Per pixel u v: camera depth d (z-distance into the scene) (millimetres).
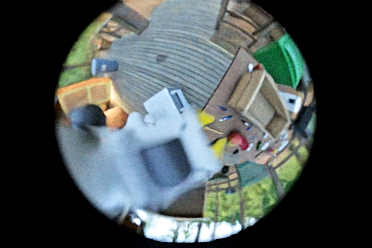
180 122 57
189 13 367
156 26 585
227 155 1632
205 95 1096
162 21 513
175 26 585
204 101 1144
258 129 366
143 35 700
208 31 562
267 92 182
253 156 509
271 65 239
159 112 615
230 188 1194
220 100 368
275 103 177
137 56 967
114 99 1734
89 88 663
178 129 53
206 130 477
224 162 1838
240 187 899
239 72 267
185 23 531
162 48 850
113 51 890
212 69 886
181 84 1105
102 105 1532
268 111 263
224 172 1688
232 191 1097
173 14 401
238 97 255
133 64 1065
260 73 128
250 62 214
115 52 912
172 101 643
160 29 632
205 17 385
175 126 53
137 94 1388
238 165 1676
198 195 2287
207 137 503
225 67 815
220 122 426
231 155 1605
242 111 202
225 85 324
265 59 265
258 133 379
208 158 51
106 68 805
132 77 1216
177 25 570
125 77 1251
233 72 279
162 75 1133
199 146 54
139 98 1420
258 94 254
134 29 463
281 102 117
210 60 826
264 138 377
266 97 227
